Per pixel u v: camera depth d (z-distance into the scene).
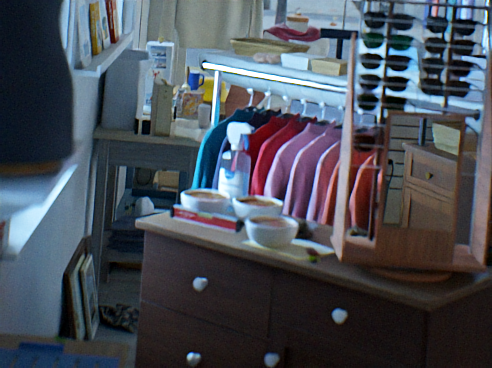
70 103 2.382
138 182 7.731
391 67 3.583
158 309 3.775
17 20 2.332
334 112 4.924
